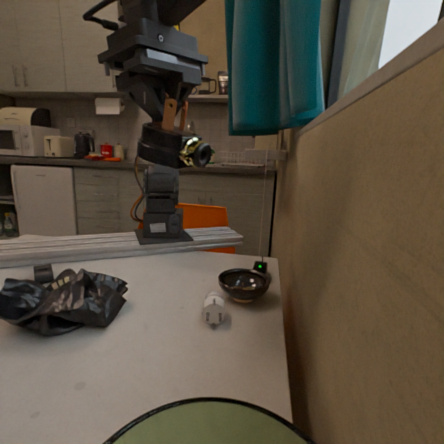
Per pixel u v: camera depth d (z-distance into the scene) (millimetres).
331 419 268
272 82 823
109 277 479
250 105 814
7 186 2832
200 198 2190
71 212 2366
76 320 405
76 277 428
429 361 128
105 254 694
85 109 2772
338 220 299
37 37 2381
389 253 174
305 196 557
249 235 2191
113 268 642
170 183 701
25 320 420
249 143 2591
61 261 661
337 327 271
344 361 243
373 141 215
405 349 148
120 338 405
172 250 756
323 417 297
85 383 325
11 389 315
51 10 2314
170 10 277
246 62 792
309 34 648
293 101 708
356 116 262
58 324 405
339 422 245
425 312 133
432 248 131
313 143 505
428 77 146
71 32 2326
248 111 817
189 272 639
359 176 241
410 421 140
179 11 281
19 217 2461
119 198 2300
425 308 133
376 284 190
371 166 215
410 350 143
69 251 662
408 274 150
